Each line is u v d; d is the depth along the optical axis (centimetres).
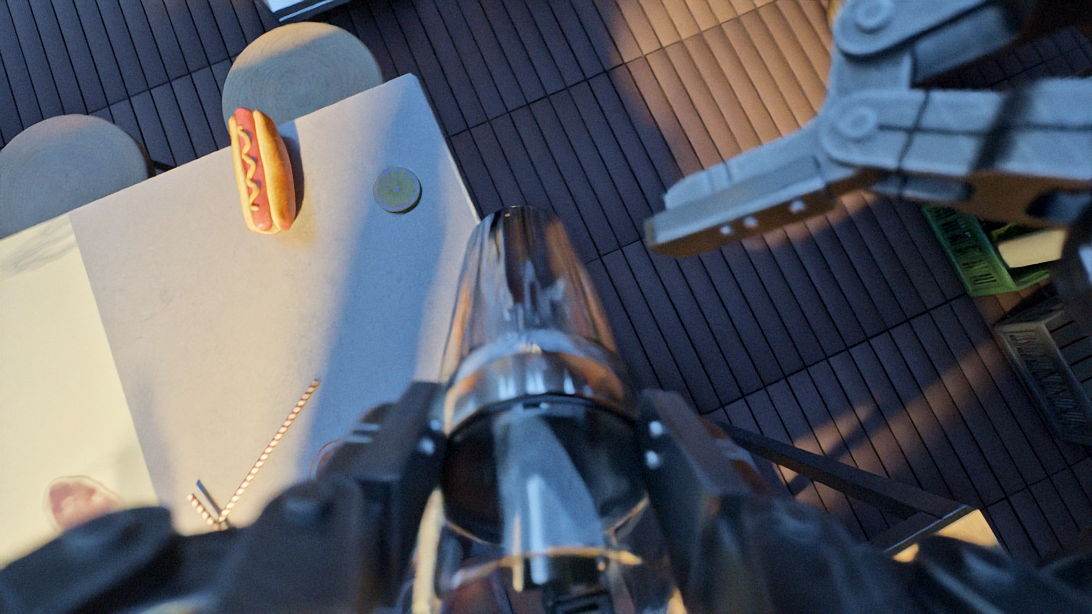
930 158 7.1
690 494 6.8
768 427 140.2
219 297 53.2
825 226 148.7
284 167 52.3
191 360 52.2
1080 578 7.1
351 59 86.9
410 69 157.3
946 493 137.2
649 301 145.7
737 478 6.5
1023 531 135.7
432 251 53.8
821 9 159.5
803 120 153.8
